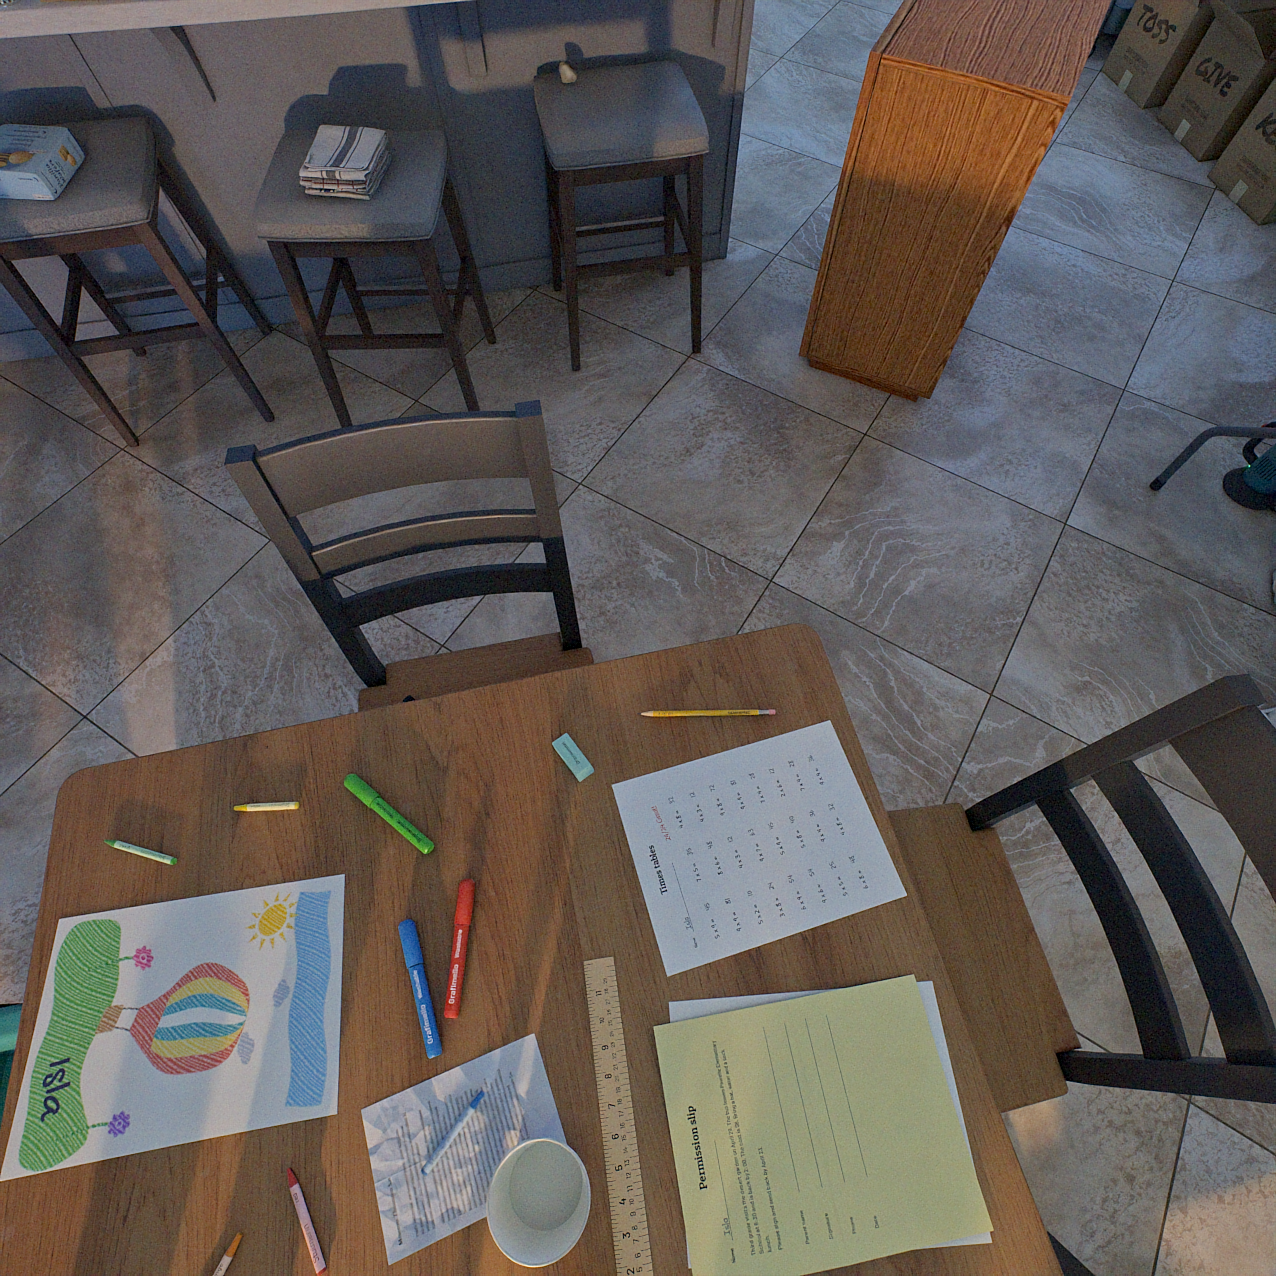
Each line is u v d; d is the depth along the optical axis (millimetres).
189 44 1670
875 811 821
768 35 3166
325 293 1897
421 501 1976
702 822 814
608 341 2269
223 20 1405
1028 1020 993
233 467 834
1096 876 916
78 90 1705
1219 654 1773
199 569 1872
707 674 898
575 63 1872
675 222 2318
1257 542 1929
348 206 1560
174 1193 657
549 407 2137
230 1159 668
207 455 2049
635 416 2122
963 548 1914
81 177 1600
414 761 845
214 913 765
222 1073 698
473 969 743
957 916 1055
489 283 2345
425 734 860
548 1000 730
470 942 755
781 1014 717
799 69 3037
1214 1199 1279
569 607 1162
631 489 1997
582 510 1963
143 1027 716
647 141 1696
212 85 1748
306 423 2106
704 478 2016
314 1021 719
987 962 1027
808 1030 711
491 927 762
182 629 1790
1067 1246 1247
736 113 2057
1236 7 2577
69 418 2111
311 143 1663
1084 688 1729
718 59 1939
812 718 872
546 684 891
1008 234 2532
